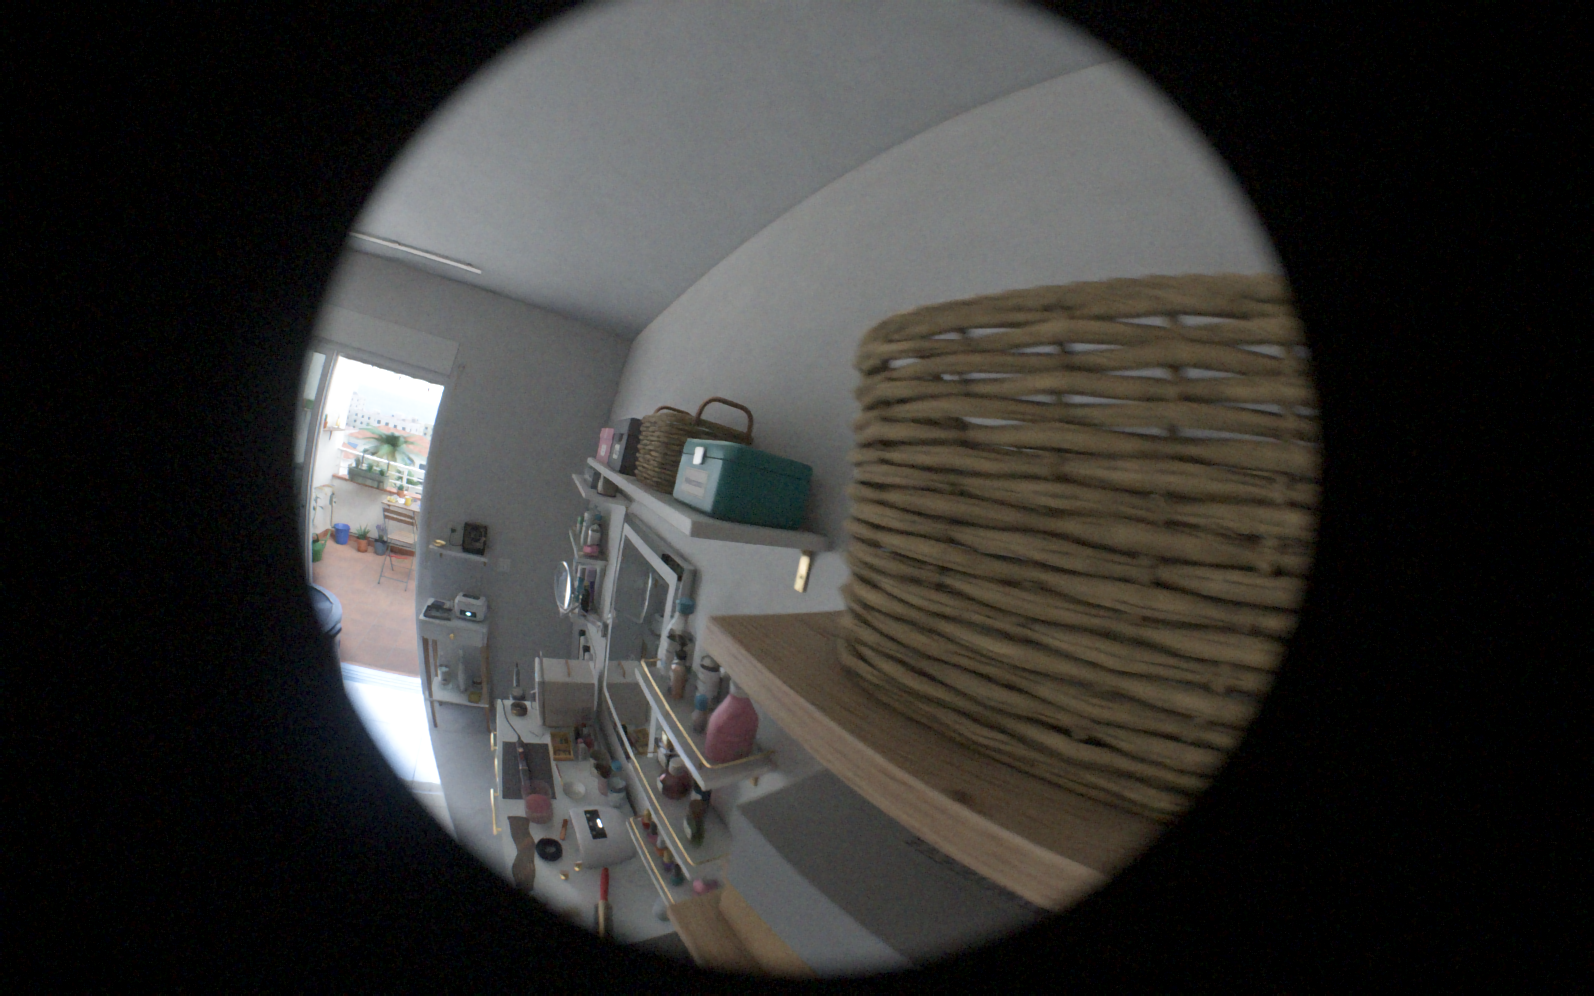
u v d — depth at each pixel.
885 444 0.158
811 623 0.223
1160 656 0.065
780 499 0.461
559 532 1.995
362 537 2.247
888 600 0.141
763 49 0.385
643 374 1.620
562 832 0.610
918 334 0.144
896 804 0.085
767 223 0.922
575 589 1.522
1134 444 0.081
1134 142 0.227
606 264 1.250
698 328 1.131
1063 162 0.304
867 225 0.579
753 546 0.615
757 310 0.821
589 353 2.038
